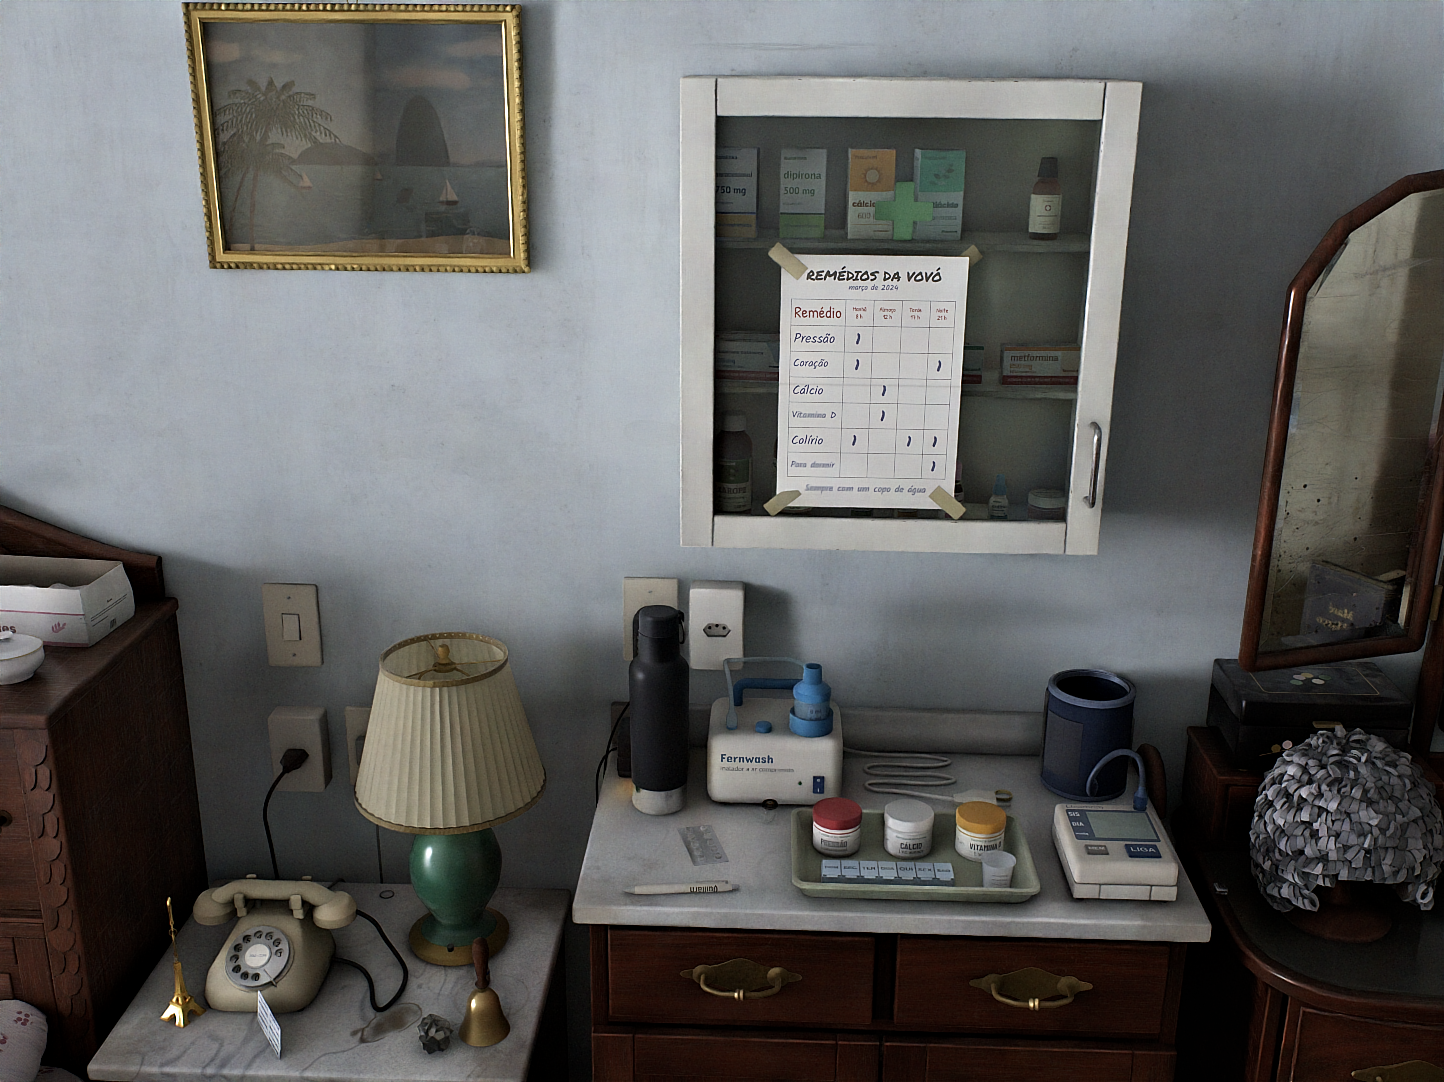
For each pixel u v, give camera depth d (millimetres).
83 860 1737
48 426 1923
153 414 1912
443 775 1764
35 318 1878
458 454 1913
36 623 1810
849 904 1644
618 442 1899
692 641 1945
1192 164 1760
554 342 1860
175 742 2000
